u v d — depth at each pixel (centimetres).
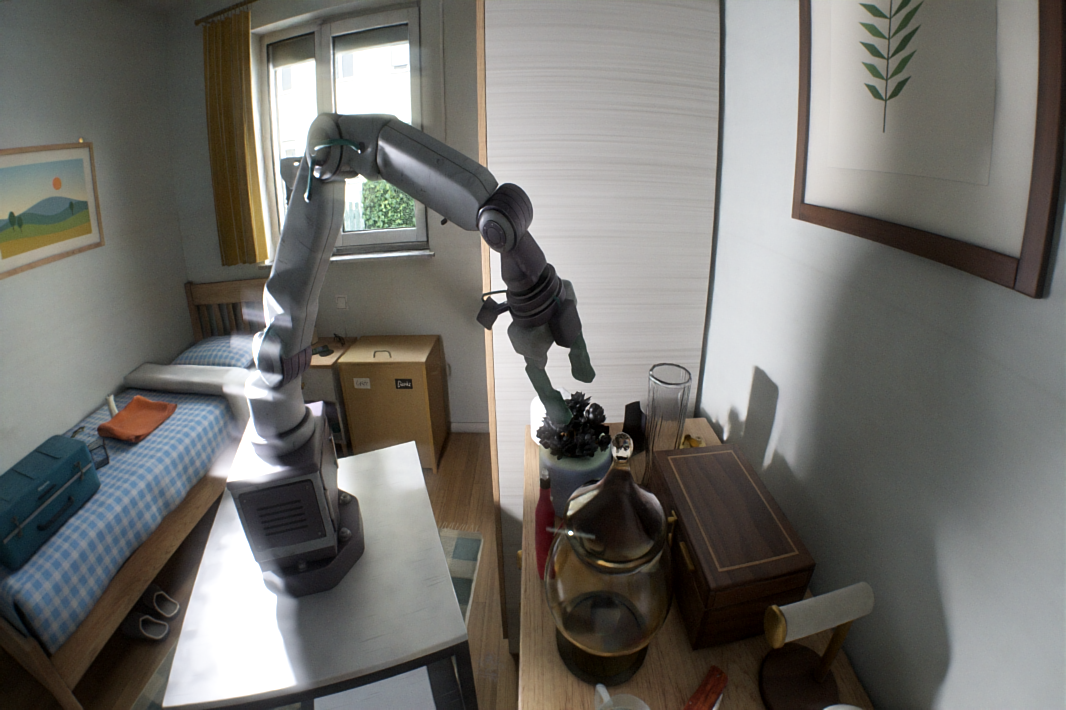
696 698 38.5
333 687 49.2
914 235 33.2
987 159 23.1
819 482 53.0
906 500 35.2
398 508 81.3
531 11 77.1
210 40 175.5
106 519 92.0
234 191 200.6
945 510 29.2
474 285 232.2
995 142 21.9
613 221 89.8
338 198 47.0
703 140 84.3
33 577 62.1
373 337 231.9
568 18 77.5
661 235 90.6
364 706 88.8
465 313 236.9
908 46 30.7
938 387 31.5
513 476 108.7
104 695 82.5
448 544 176.3
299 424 61.5
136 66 163.5
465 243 225.5
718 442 86.2
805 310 58.0
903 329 37.0
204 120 200.2
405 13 198.0
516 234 38.9
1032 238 18.7
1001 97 20.4
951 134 27.0
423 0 187.9
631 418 86.3
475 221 40.6
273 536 56.1
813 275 55.5
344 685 50.0
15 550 60.9
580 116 83.5
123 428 131.7
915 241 33.1
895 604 34.5
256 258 211.7
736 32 73.0
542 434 70.4
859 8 37.3
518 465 107.6
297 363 56.1
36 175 107.3
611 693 42.1
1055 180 16.0
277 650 50.3
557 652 47.4
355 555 67.6
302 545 59.1
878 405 41.2
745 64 71.2
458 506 199.2
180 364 192.5
